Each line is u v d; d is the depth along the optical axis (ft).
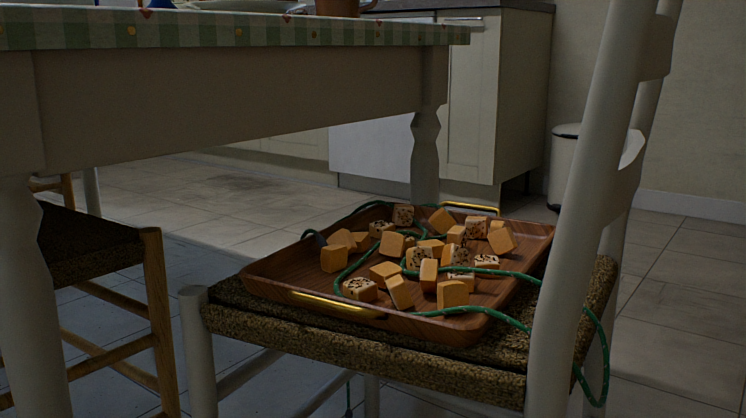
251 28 2.245
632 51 1.230
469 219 2.607
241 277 2.061
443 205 2.912
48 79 1.815
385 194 9.369
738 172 7.745
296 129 2.774
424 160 3.762
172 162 12.181
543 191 9.450
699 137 7.946
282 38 2.385
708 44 7.632
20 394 1.889
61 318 5.161
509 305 2.004
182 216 8.303
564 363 1.484
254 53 2.489
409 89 3.507
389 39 2.985
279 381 4.207
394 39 3.021
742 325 4.977
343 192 9.636
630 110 1.282
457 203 2.887
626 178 1.621
